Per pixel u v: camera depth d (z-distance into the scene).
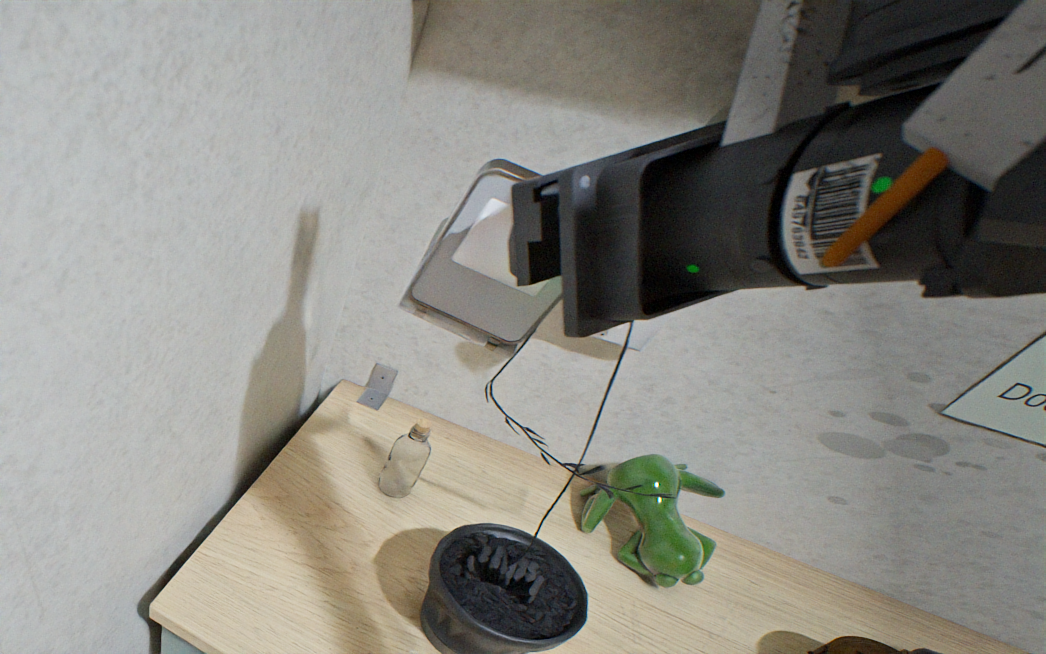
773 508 0.624
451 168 0.601
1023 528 0.521
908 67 0.171
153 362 0.426
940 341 0.480
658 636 0.576
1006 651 0.571
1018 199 0.142
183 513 0.632
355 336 0.781
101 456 0.428
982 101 0.142
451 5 0.524
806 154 0.193
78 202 0.290
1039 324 0.445
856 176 0.180
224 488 0.712
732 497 0.640
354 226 0.652
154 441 0.489
